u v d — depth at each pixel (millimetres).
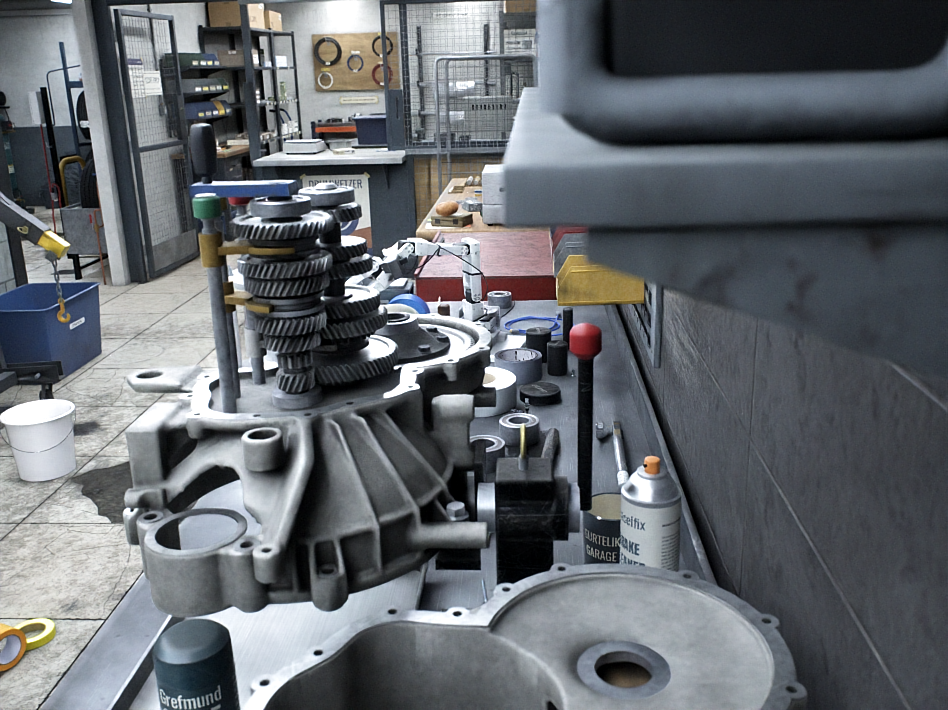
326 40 10801
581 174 275
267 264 880
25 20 11106
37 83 11321
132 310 6336
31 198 11754
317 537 838
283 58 10134
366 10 10854
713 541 1151
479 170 6819
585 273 1678
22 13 11045
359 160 6573
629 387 1903
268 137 9572
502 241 3413
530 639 728
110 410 4435
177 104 7619
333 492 858
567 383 1938
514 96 8364
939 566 510
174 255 7604
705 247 285
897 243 282
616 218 278
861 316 289
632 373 1844
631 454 1576
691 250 286
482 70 10983
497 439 1558
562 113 315
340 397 971
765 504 891
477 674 737
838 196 273
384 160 6564
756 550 929
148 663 1018
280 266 877
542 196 278
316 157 6744
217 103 8605
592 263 289
